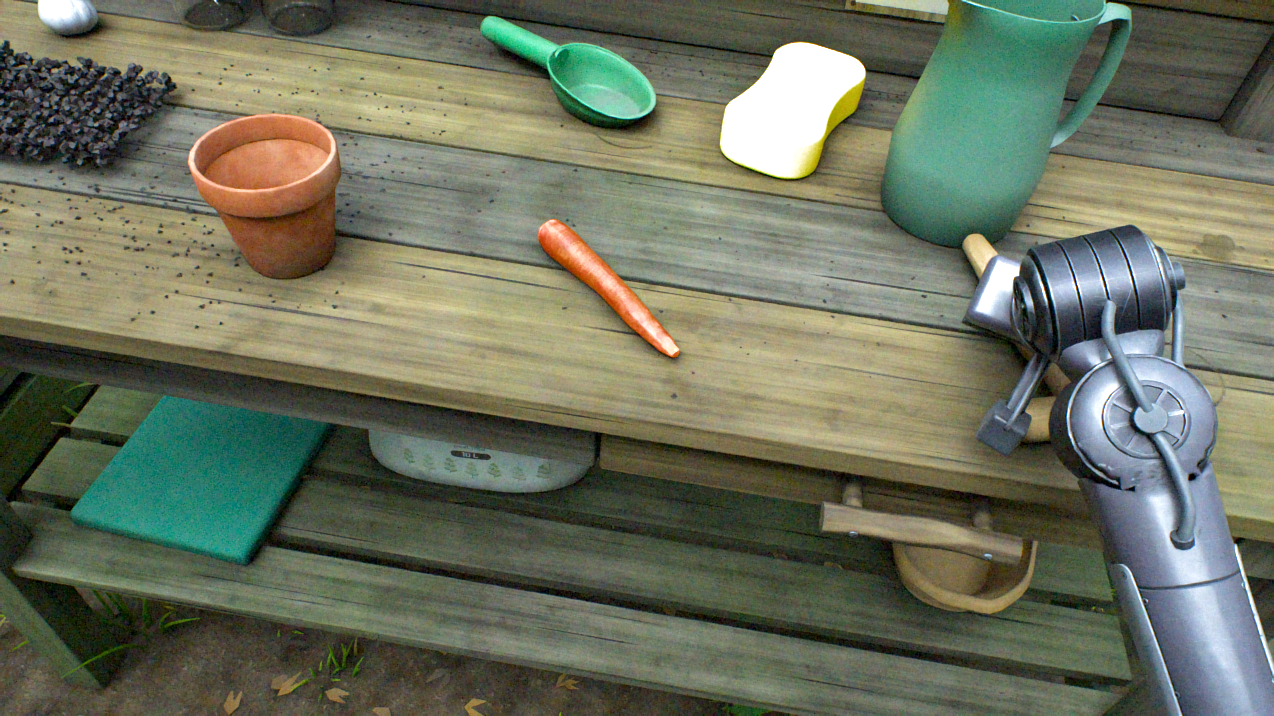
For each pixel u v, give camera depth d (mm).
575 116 899
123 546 1111
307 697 1327
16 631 1361
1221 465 645
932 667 1085
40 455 1581
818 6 964
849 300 739
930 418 655
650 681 1047
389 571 1116
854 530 674
